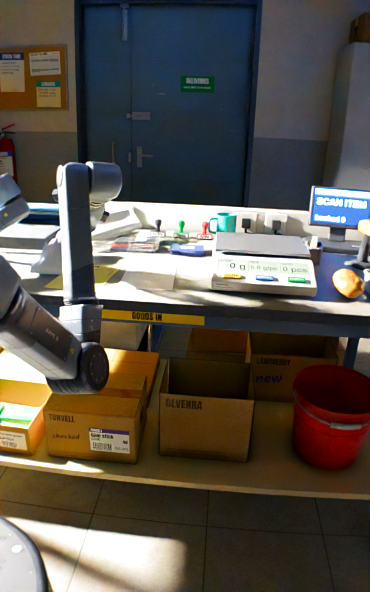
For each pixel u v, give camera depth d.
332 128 3.061
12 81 3.234
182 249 1.444
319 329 1.083
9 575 0.954
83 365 0.813
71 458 1.393
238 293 1.136
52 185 3.527
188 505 1.492
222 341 2.042
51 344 0.745
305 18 2.906
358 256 1.385
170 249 1.501
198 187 3.519
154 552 1.308
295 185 3.342
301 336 1.830
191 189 3.530
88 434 1.347
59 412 1.325
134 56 3.199
